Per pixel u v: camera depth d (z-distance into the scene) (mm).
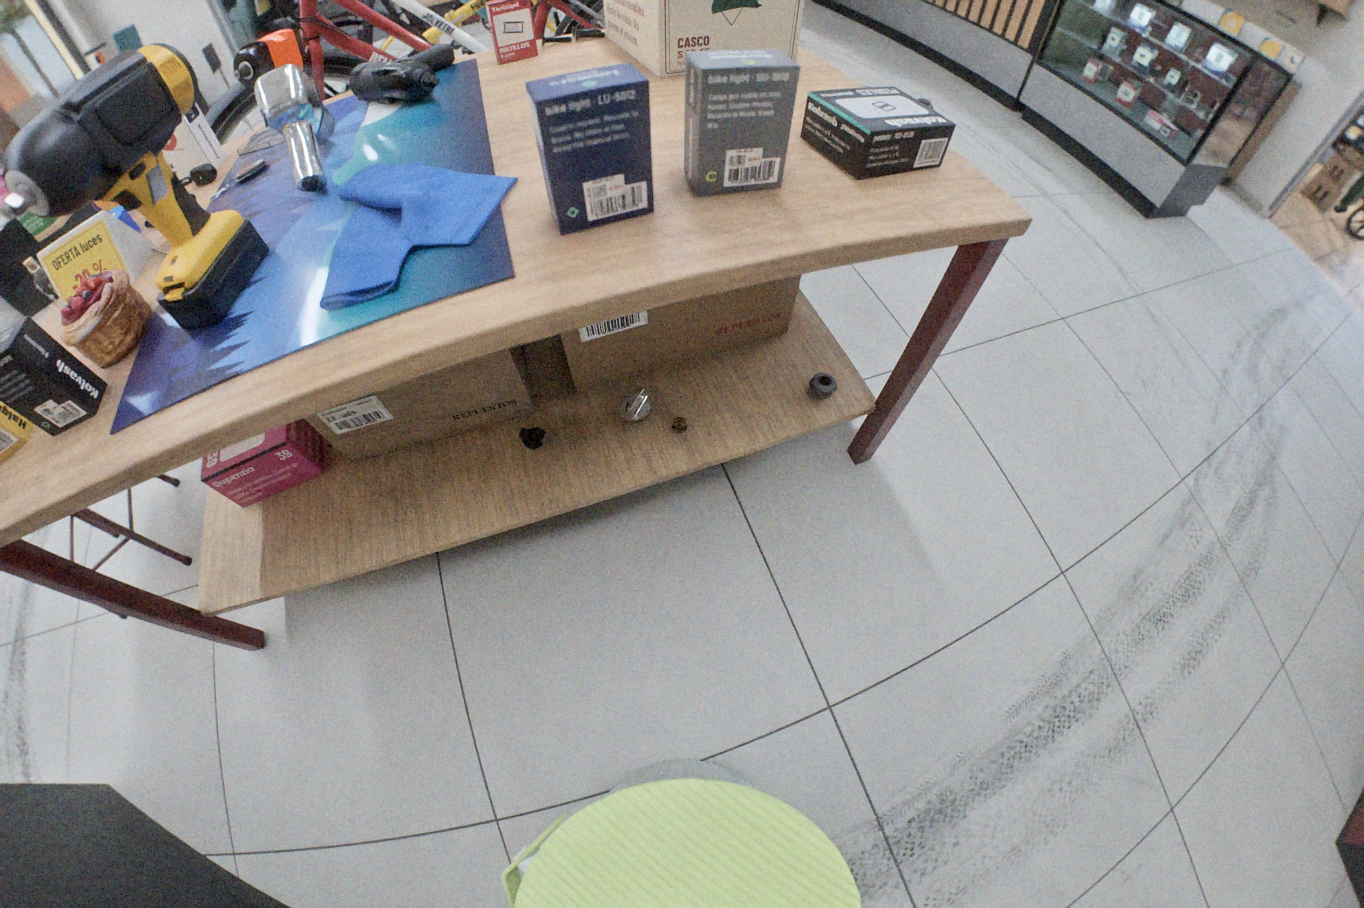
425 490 768
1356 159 1977
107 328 333
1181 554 865
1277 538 862
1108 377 1142
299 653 774
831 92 479
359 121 599
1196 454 1011
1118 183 1724
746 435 825
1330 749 548
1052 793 644
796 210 443
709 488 973
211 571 672
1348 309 1549
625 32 669
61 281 381
